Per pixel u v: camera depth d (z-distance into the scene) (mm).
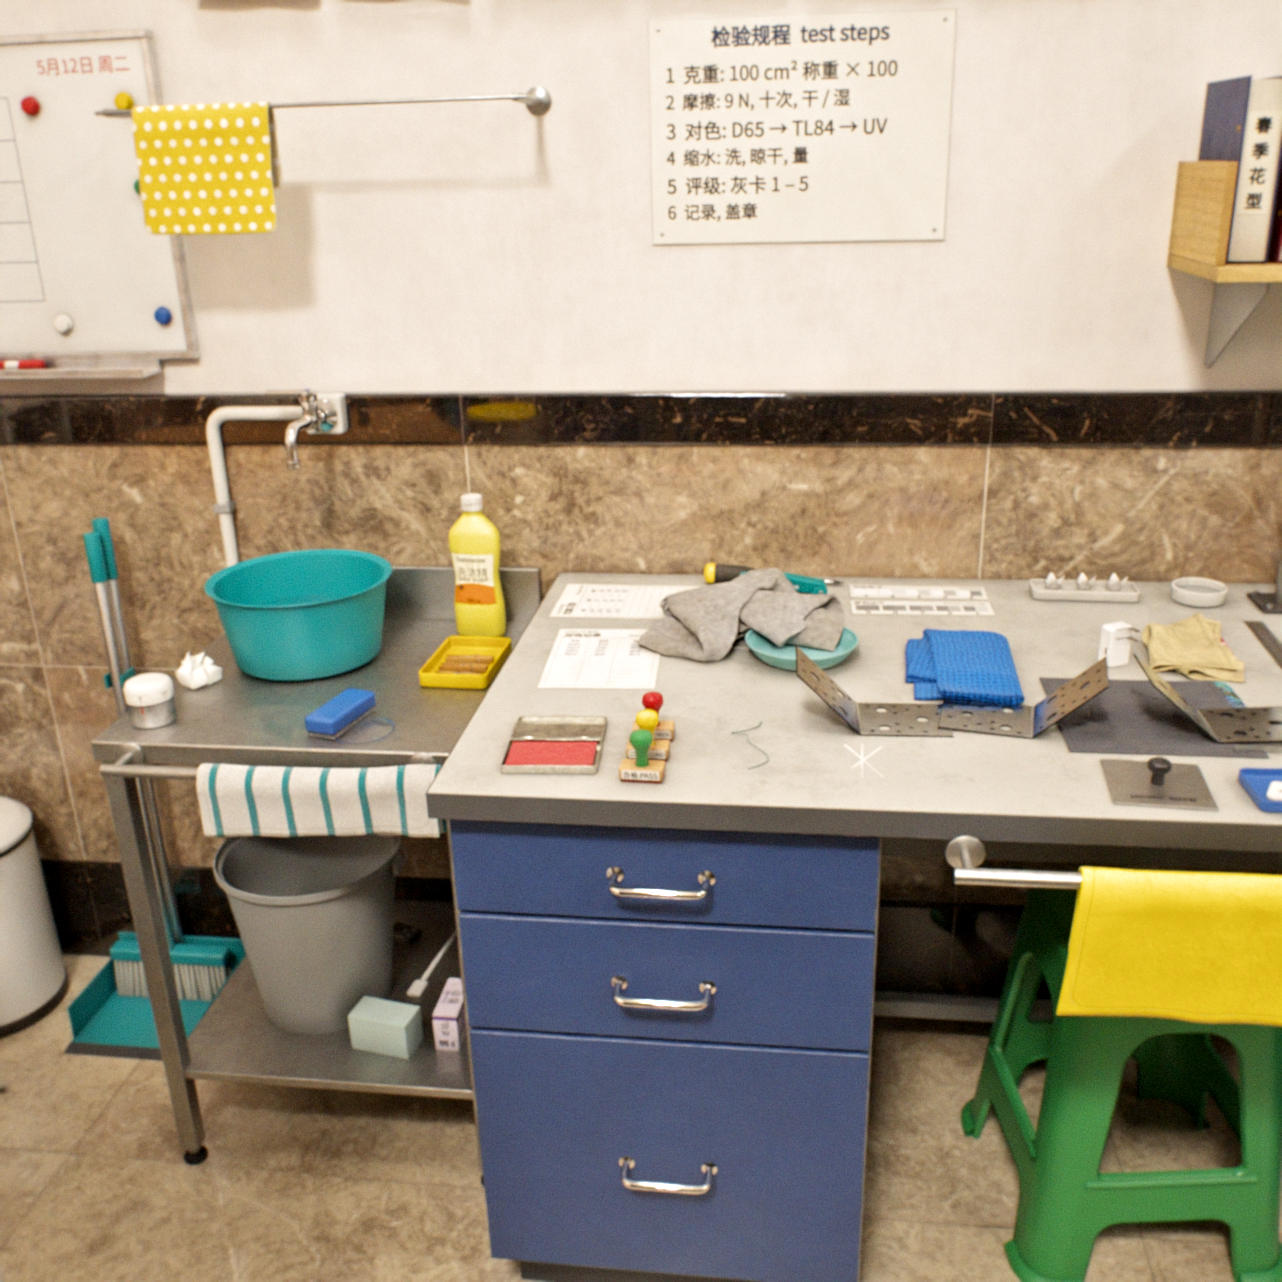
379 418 1955
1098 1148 1599
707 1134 1478
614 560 2001
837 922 1351
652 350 1894
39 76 1844
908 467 1889
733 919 1366
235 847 1957
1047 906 1706
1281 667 1574
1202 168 1601
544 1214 1556
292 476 2018
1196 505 1855
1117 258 1765
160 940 1775
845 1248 1515
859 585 1909
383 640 1972
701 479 1936
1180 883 1190
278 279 1926
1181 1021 1551
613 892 1327
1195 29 1650
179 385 2008
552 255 1861
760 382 1891
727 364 1887
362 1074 1835
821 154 1761
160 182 1735
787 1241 1523
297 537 2056
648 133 1783
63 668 2203
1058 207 1750
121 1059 2141
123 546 2102
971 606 1809
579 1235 1562
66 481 2072
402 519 2021
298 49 1801
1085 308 1794
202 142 1708
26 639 2191
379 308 1922
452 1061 1857
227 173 1719
